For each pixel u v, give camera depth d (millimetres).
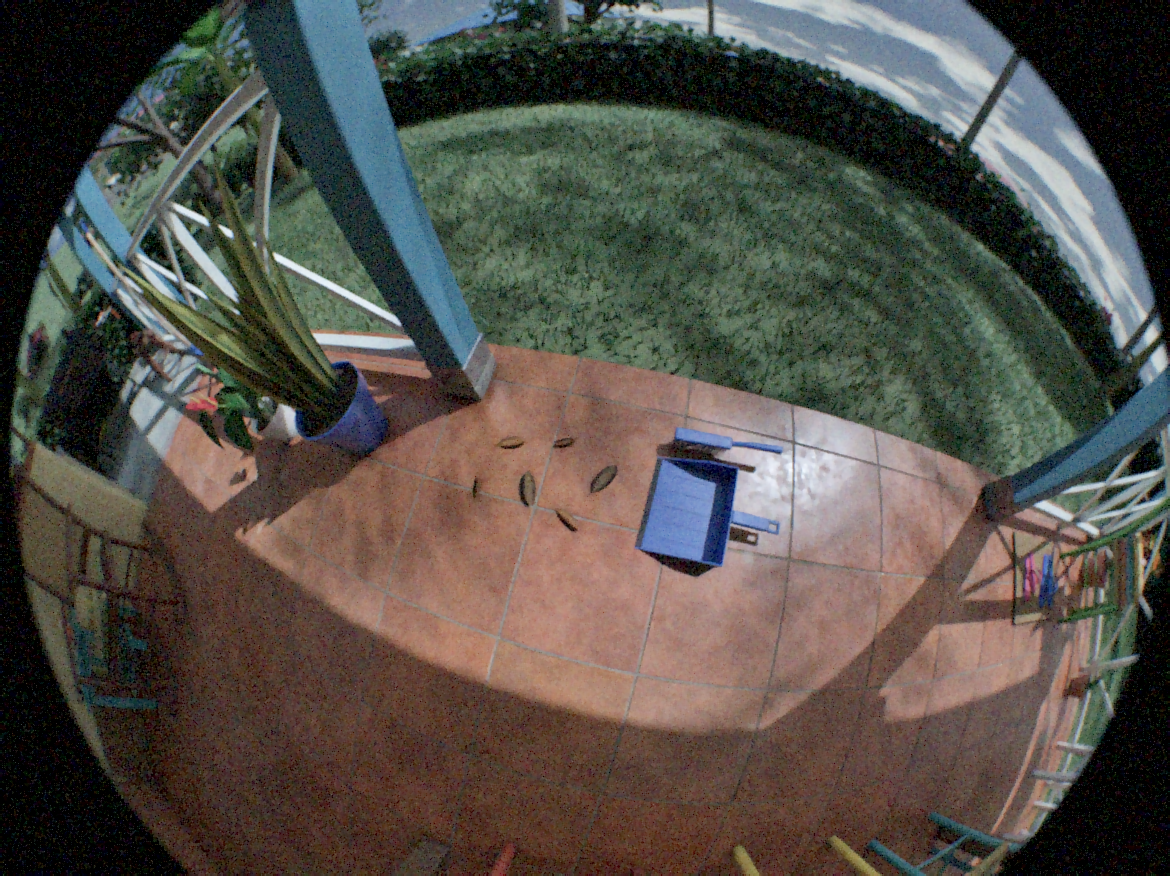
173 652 549
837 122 1876
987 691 460
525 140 1806
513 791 543
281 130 2358
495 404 930
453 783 543
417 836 454
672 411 906
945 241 1543
